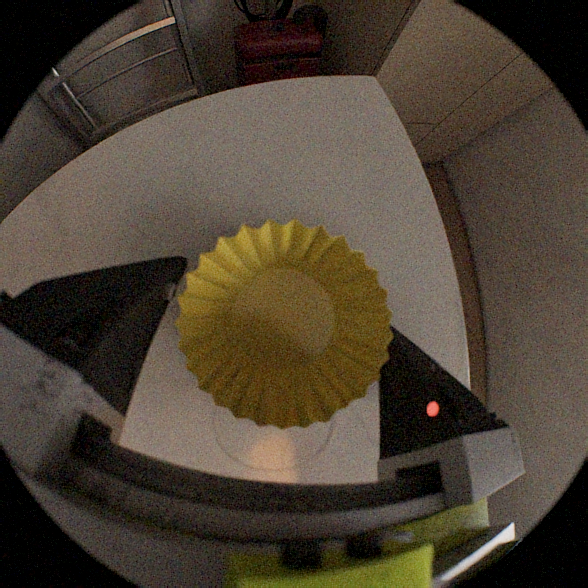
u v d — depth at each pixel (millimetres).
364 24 297
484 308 1125
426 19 193
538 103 377
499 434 51
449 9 151
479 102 472
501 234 872
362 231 114
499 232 881
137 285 57
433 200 118
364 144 112
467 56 275
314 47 368
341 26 361
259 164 107
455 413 57
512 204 746
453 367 124
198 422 107
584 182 350
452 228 1103
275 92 106
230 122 104
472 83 379
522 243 760
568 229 495
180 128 100
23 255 89
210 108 102
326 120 110
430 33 230
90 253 97
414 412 68
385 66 350
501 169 727
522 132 527
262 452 112
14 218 85
